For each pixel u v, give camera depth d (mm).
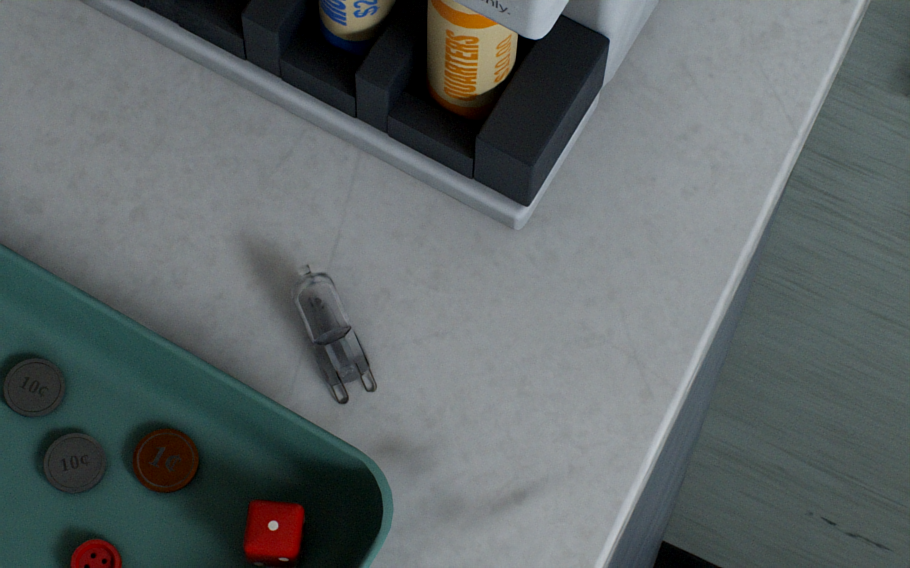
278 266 729
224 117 748
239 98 750
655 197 740
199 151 743
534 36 621
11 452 702
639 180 742
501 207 726
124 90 751
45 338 714
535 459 707
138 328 693
